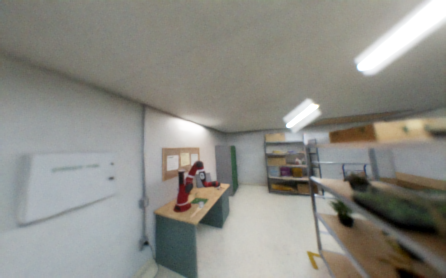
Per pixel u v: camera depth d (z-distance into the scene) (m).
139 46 0.565
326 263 1.018
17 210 0.581
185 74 0.787
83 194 0.704
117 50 0.583
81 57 0.619
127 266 0.999
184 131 1.911
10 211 0.567
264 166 3.468
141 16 0.438
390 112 1.915
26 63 0.642
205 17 0.448
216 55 0.634
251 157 3.635
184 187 1.330
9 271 0.553
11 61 0.603
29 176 0.549
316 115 2.004
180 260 1.096
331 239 1.433
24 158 0.603
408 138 0.565
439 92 1.214
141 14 0.432
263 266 1.136
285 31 0.513
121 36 0.512
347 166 2.758
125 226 1.012
